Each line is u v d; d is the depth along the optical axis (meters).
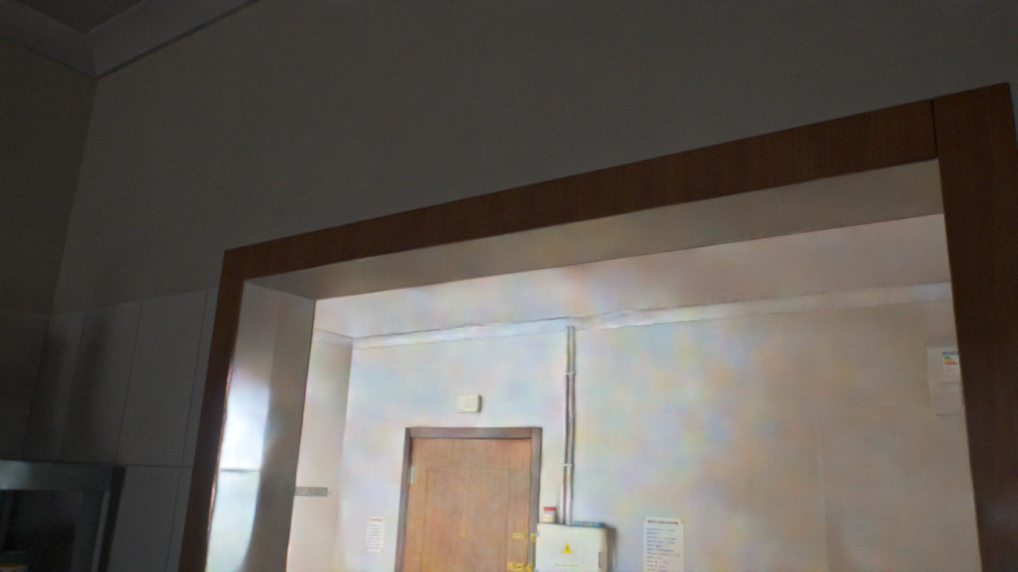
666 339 3.997
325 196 1.182
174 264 1.383
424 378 4.884
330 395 5.109
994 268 0.642
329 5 1.296
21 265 1.577
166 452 1.262
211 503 1.159
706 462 3.727
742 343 3.763
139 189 1.522
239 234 1.289
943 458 3.168
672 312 3.968
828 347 3.529
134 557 1.245
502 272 1.130
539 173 0.952
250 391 1.237
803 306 3.615
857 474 3.337
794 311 3.643
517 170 0.973
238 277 1.252
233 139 1.369
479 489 4.448
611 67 0.926
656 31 0.901
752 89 0.813
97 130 1.692
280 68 1.336
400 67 1.152
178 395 1.281
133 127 1.598
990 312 0.636
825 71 0.772
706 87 0.845
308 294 1.325
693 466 3.759
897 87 0.728
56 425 1.491
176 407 1.276
